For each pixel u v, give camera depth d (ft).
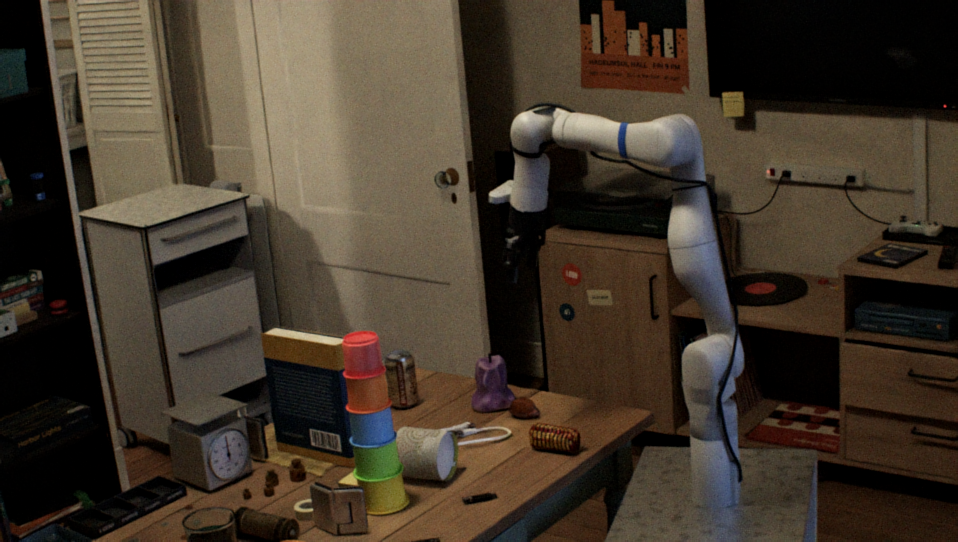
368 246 15.673
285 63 15.735
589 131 8.816
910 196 14.092
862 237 14.552
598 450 9.467
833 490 13.822
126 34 19.296
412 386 10.433
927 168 13.893
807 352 15.129
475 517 8.670
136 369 15.766
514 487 9.032
